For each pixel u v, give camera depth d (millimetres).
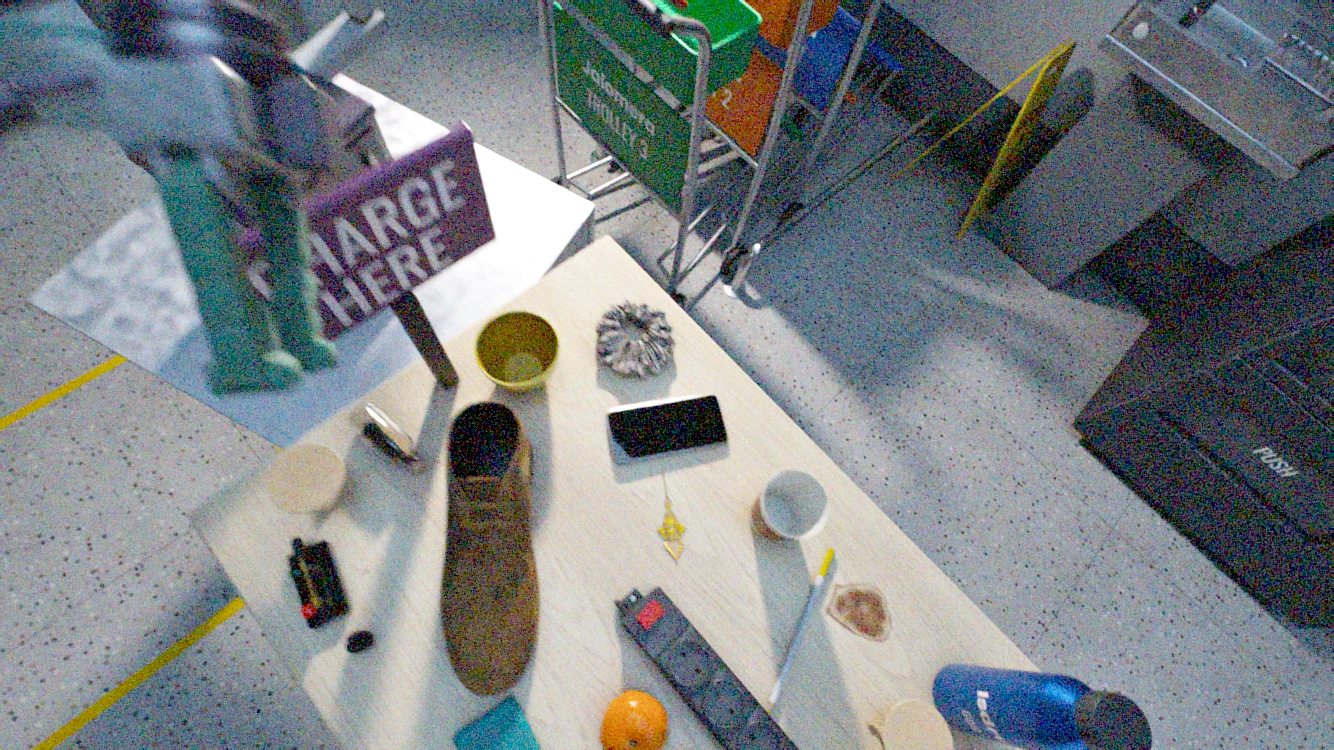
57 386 1563
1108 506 1826
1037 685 511
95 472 1494
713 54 1097
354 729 568
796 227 2097
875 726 624
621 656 623
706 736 604
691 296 1928
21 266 1677
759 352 1879
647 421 719
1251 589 1779
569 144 2111
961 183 2289
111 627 1370
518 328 712
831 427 1809
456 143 440
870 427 1826
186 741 1306
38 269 1680
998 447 1857
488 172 907
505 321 696
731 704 583
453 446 593
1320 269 1400
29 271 1675
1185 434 1607
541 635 621
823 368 1886
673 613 609
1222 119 1375
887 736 568
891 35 2235
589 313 778
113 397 1570
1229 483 1576
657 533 678
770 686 630
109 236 786
